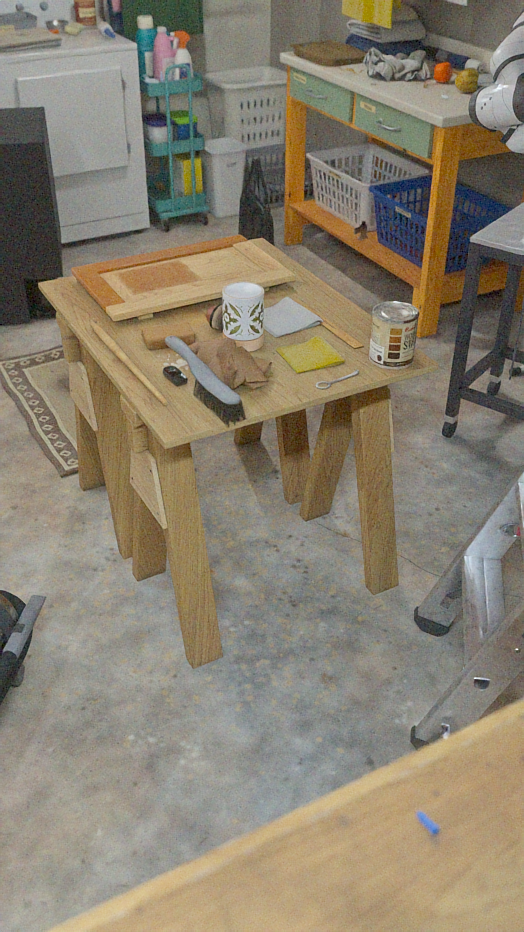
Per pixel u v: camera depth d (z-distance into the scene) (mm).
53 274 3749
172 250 2606
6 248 3648
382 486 2426
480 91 2420
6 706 2217
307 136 5196
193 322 2322
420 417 3285
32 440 3153
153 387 2035
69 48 4066
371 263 4403
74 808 1992
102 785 2039
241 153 4707
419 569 2625
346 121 3783
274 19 5162
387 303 2143
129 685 2272
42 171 3501
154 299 2344
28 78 3987
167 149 4505
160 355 2181
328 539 2732
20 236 3631
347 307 2397
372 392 2310
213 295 2383
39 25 4468
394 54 3961
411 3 4098
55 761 2090
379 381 2090
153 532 2436
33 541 2718
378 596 2534
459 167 4117
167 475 2102
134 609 2489
